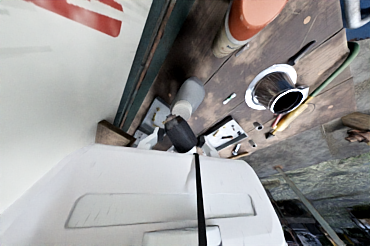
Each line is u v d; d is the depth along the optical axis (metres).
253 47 0.251
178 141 0.122
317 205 2.861
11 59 0.054
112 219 0.051
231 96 0.328
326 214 3.233
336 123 1.196
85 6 0.064
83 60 0.085
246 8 0.095
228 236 0.057
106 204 0.054
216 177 0.086
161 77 0.329
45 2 0.051
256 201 0.080
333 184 2.057
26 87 0.066
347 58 0.233
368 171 1.666
